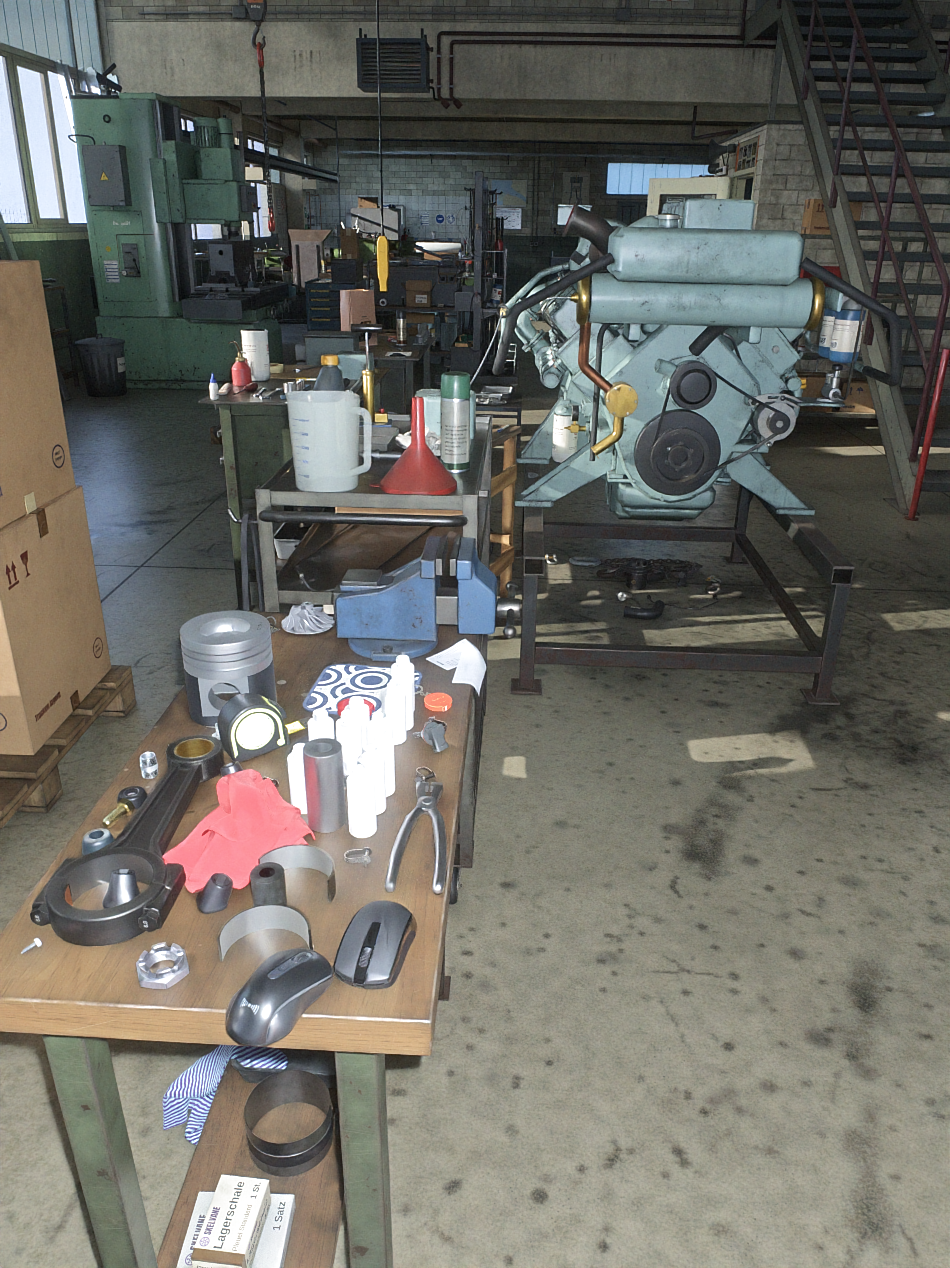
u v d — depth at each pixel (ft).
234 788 3.597
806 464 21.366
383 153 66.031
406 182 67.522
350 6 33.071
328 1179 4.524
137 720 9.933
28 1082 5.722
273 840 3.469
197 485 18.791
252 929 3.080
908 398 18.654
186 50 33.871
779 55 28.452
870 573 14.598
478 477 6.351
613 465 11.511
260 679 4.313
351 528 7.721
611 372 10.764
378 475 6.595
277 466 12.066
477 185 26.567
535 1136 5.453
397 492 6.107
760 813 8.535
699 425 10.762
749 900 7.421
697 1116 5.591
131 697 10.127
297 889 3.287
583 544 15.680
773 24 30.848
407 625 5.048
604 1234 4.915
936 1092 5.760
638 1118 5.574
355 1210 3.384
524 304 9.538
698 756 9.444
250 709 3.976
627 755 9.442
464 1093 5.721
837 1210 5.048
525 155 65.670
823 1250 4.843
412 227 68.765
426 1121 5.534
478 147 66.354
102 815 3.672
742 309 9.747
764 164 27.658
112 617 12.493
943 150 23.634
